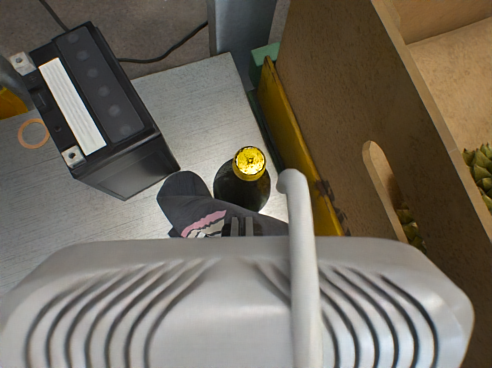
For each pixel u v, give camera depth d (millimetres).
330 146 334
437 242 214
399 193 439
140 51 1202
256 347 54
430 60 482
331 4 240
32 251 410
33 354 55
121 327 53
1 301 57
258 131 464
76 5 1227
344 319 57
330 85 288
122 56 1193
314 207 433
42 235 415
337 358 57
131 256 63
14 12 1204
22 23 1197
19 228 415
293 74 367
